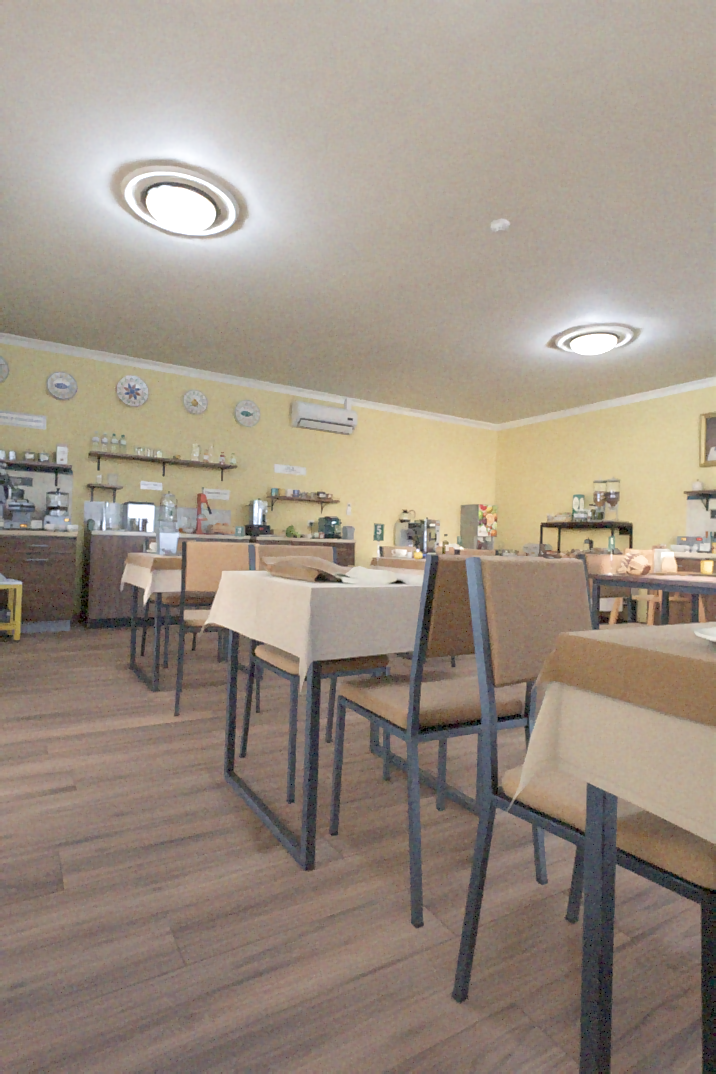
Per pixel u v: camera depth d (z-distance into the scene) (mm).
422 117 2426
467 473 8251
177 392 6129
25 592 4817
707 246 3366
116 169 2840
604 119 2402
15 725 2542
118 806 1818
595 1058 758
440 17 1964
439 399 7102
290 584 1574
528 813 984
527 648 1137
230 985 1105
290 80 2254
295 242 3478
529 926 1307
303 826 1505
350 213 3151
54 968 1133
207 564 2801
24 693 3050
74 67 2226
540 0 1891
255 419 6550
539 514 7791
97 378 5723
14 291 4326
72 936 1225
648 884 1488
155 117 2478
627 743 705
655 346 5027
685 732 644
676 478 6191
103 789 1935
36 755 2210
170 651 4292
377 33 2033
